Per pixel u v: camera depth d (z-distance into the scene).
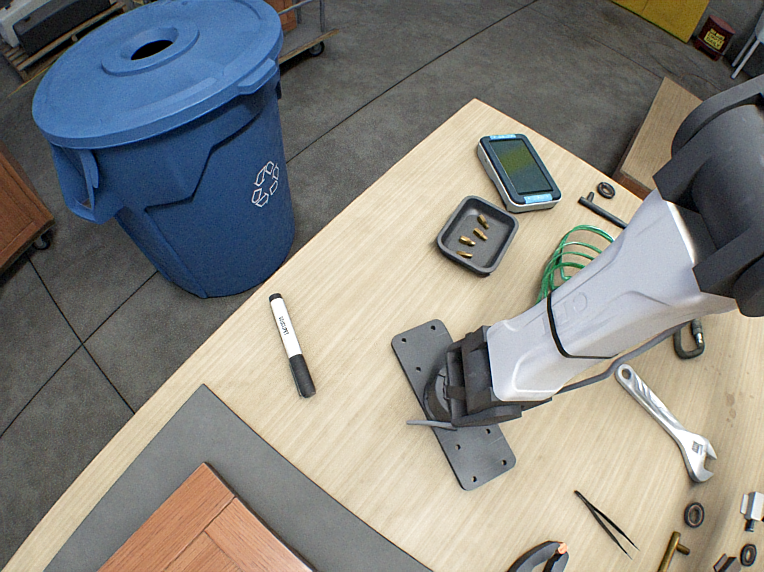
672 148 0.171
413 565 0.375
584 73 2.387
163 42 1.097
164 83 0.761
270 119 1.030
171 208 0.973
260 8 0.933
